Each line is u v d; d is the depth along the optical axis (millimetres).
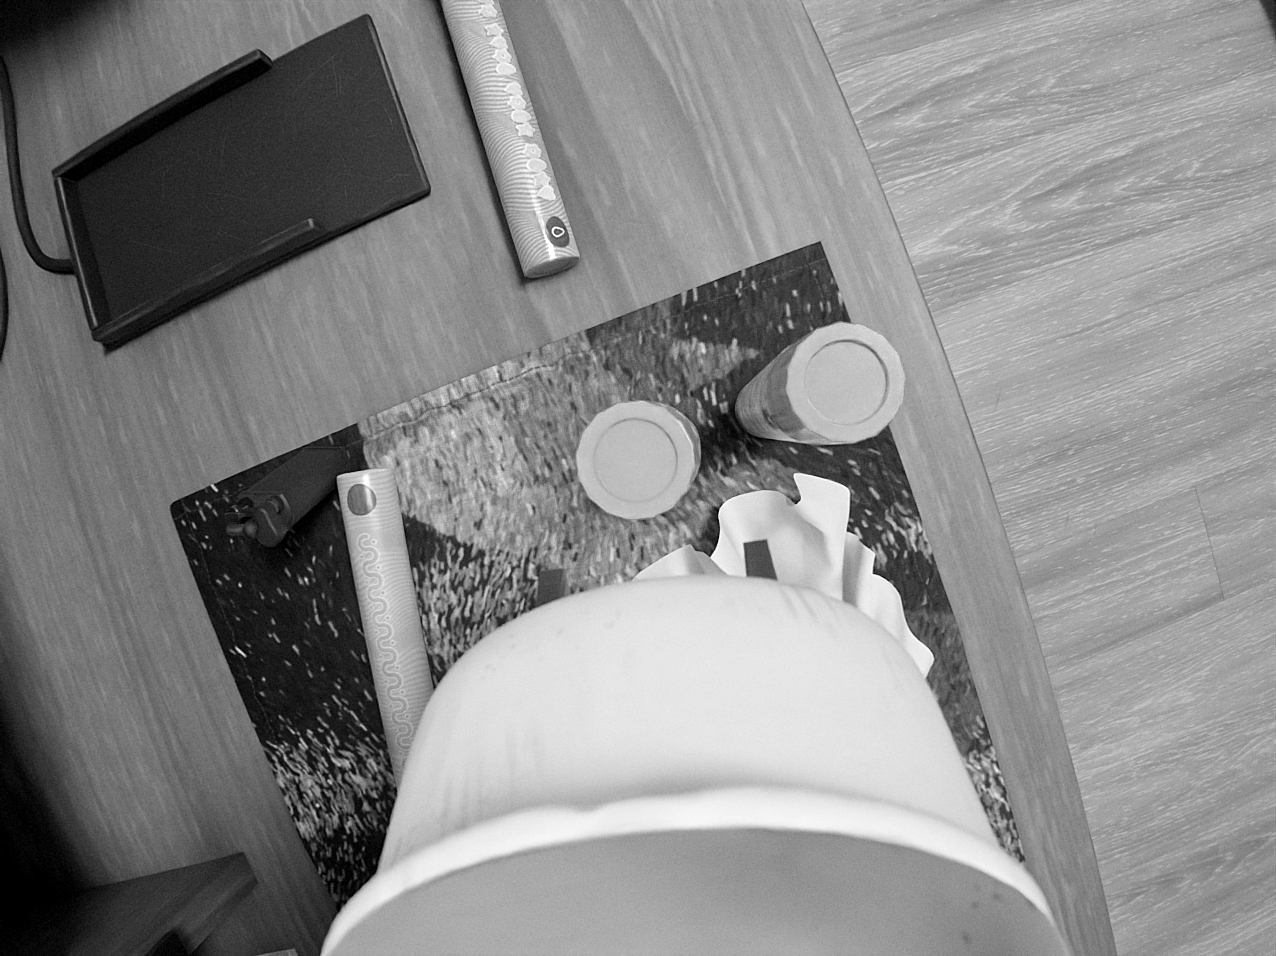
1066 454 1196
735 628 101
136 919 323
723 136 335
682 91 335
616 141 339
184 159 347
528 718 94
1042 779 344
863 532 341
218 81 331
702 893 55
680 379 343
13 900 397
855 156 331
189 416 364
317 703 367
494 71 318
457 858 64
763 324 339
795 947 51
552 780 84
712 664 95
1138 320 1170
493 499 352
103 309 350
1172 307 1164
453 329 351
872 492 340
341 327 355
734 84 333
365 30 336
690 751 83
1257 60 1116
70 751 384
